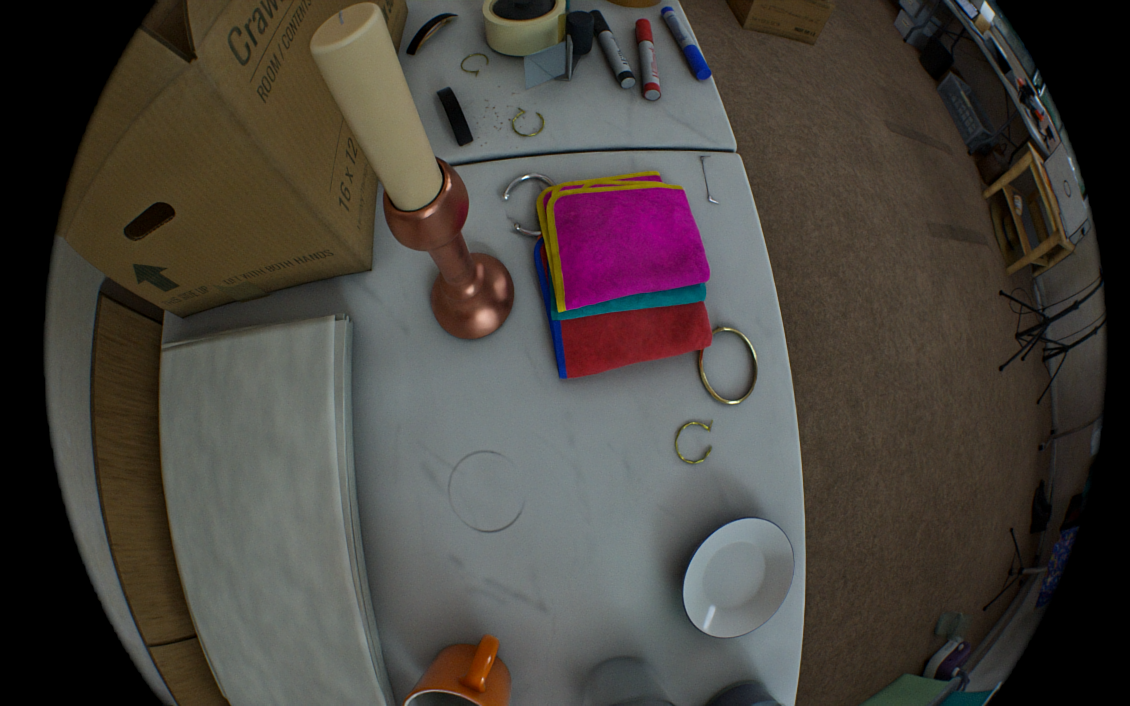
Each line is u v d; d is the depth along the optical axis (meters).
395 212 0.208
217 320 0.372
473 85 0.437
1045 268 1.180
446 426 0.364
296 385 0.336
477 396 0.371
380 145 0.156
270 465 0.320
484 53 0.449
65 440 0.120
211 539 0.297
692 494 0.361
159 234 0.205
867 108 1.407
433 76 0.440
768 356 0.388
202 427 0.320
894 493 1.086
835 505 1.077
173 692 0.141
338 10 0.255
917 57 1.622
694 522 0.356
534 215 0.405
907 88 1.500
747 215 0.416
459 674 0.260
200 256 0.263
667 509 0.358
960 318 1.228
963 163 1.432
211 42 0.104
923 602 0.999
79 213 0.091
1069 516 0.539
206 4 0.077
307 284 0.384
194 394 0.327
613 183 0.403
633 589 0.343
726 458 0.368
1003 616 0.896
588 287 0.357
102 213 0.128
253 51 0.150
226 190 0.205
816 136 1.334
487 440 0.364
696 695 0.320
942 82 1.457
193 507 0.301
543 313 0.387
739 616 0.326
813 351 1.165
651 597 0.342
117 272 0.208
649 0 0.468
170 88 0.099
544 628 0.333
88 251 0.142
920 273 1.249
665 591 0.343
